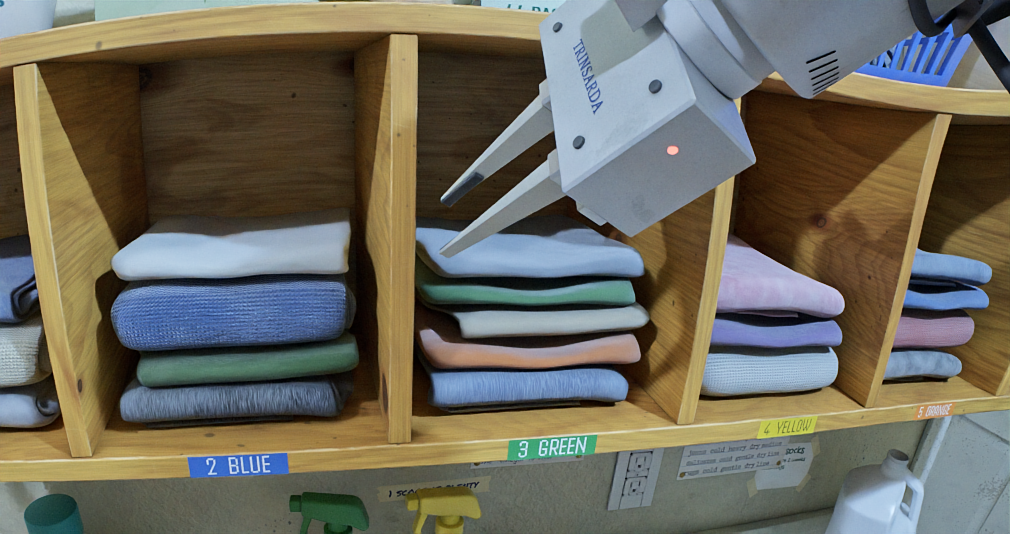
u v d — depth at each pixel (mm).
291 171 653
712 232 427
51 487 793
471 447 481
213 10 336
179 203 655
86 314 457
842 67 192
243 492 822
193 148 632
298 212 634
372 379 571
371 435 487
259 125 629
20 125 352
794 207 599
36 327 463
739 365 514
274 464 471
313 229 537
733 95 236
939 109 391
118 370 538
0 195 624
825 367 525
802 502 948
